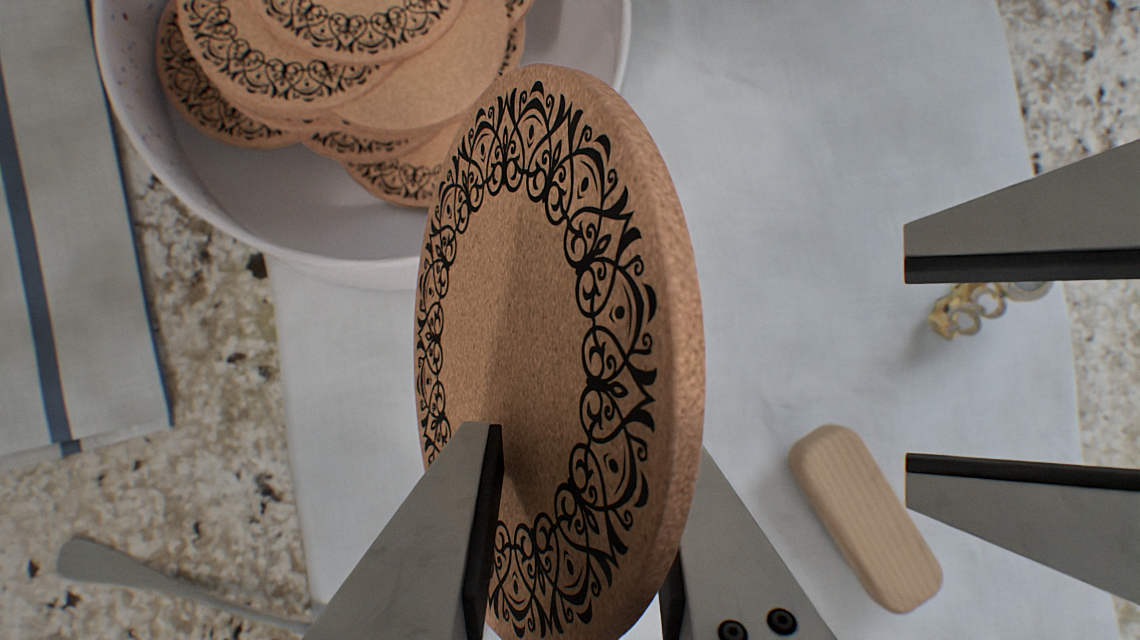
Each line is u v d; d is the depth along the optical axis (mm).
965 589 371
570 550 102
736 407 370
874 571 335
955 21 390
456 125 358
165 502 349
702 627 84
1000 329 381
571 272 102
